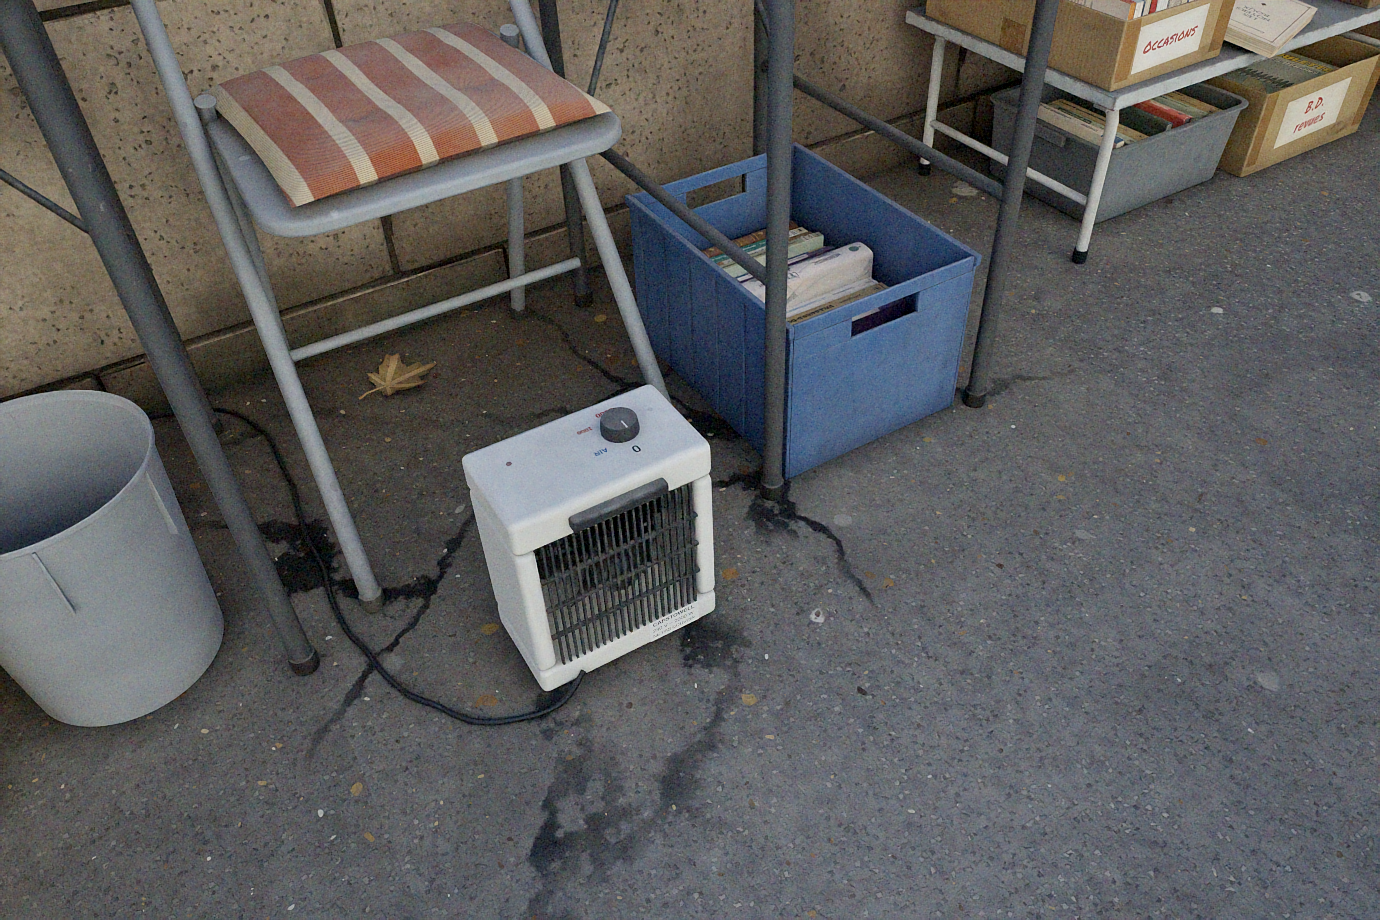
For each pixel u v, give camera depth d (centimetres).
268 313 109.7
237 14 124.5
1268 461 129.8
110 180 117.8
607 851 94.7
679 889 91.8
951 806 96.7
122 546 95.6
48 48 107.4
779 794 98.3
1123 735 101.6
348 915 91.2
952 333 131.3
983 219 177.4
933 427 137.2
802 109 176.4
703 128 168.1
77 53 118.3
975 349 134.8
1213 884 90.2
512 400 145.1
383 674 109.9
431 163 96.1
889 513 125.6
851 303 118.5
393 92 102.4
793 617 114.2
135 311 80.4
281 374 110.7
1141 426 135.7
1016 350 149.1
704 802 98.0
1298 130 185.7
